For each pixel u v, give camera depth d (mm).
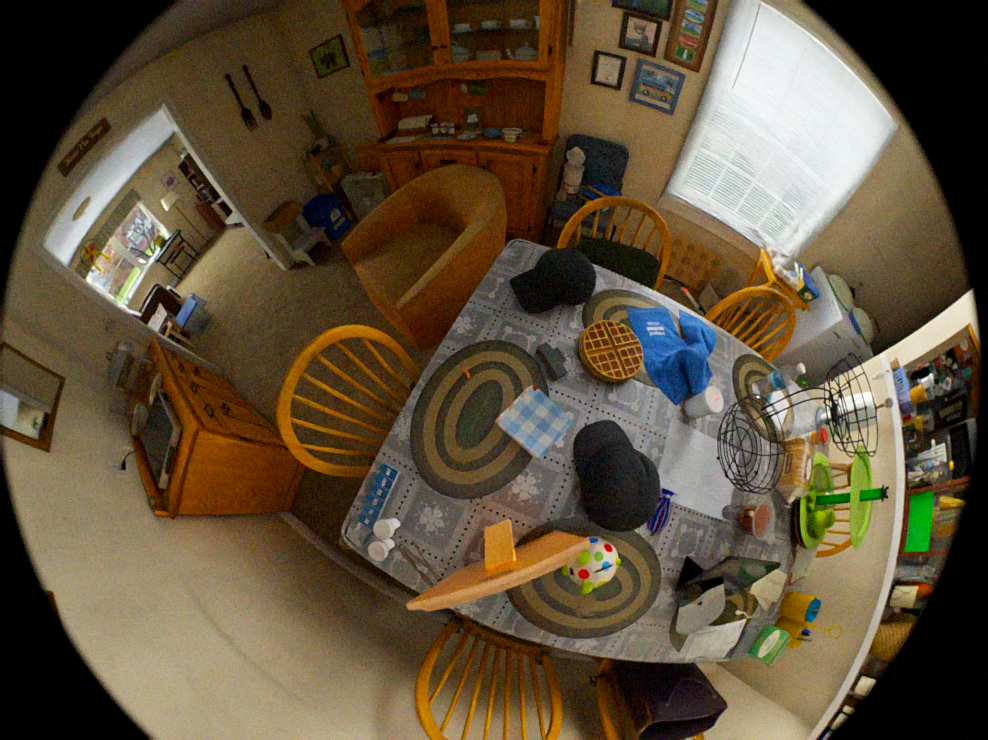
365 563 1093
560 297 654
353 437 702
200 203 2211
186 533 435
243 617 342
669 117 738
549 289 648
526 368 634
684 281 1642
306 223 1755
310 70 762
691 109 616
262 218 1432
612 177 1214
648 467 418
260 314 1784
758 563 278
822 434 364
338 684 321
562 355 615
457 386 625
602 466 459
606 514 421
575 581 388
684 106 624
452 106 1126
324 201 1870
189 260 2651
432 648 475
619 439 534
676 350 622
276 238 1673
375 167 1730
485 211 988
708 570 340
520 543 489
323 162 1677
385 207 1199
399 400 866
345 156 1681
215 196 2021
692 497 490
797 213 636
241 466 816
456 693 342
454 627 597
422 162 1337
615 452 466
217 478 680
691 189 1141
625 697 336
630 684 371
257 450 907
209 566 411
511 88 924
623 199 634
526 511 517
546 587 447
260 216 1403
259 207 1347
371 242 1299
